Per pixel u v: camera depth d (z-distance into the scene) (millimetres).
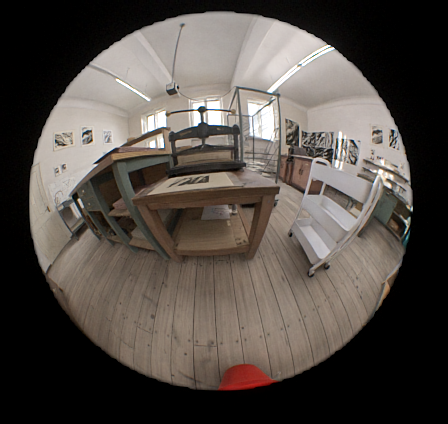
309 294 250
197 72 966
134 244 579
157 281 455
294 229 686
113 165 244
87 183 232
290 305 247
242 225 737
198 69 849
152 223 408
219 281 514
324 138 1830
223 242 572
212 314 293
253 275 530
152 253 690
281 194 1738
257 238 510
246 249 585
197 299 384
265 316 238
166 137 692
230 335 158
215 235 631
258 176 477
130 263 522
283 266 535
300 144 2968
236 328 199
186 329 179
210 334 166
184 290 435
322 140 1973
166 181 488
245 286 461
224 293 429
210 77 1257
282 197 1614
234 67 820
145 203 331
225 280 519
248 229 713
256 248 573
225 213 901
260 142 3170
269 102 706
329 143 1687
